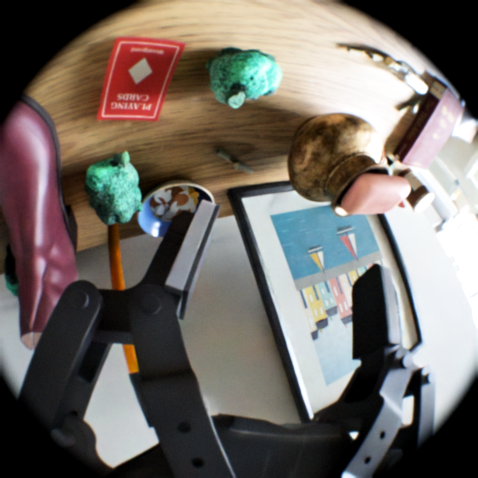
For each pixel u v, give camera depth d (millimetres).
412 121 346
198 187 310
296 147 268
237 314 375
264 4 140
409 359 63
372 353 77
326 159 255
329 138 240
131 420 260
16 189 156
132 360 215
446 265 499
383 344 71
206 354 336
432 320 403
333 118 238
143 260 402
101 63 148
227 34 169
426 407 53
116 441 234
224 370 326
